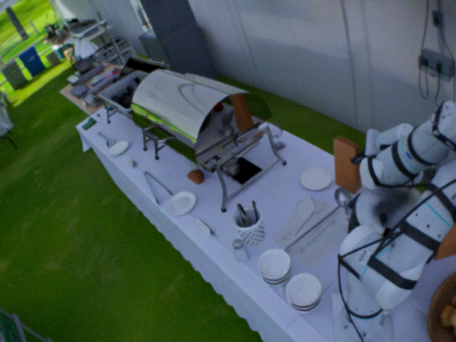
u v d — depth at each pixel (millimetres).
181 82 1444
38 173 3985
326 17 2012
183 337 2164
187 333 2171
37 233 3267
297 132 2916
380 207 1034
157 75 1578
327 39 2190
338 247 1313
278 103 3250
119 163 2084
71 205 3323
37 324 2595
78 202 3310
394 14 1521
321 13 2014
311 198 1459
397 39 1664
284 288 1292
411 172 818
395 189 1056
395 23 1573
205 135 1314
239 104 1328
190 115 1321
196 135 1297
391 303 750
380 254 765
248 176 1591
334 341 1103
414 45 1586
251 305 1415
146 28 5678
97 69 3245
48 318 2593
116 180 2893
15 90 7309
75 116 4605
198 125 1284
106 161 2398
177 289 2377
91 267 2749
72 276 2763
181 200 1710
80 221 3128
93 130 2479
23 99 6415
